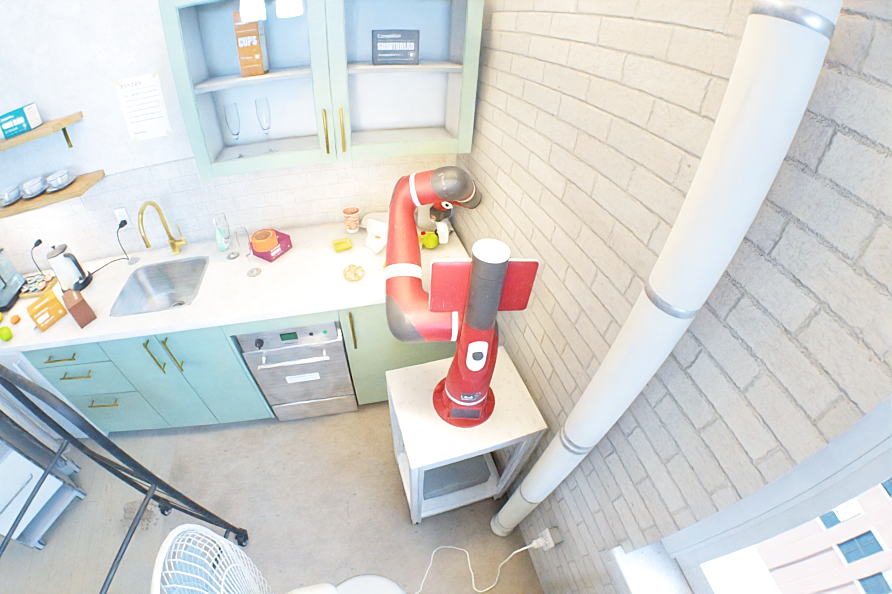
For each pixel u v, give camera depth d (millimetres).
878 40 180
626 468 748
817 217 312
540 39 846
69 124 993
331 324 1442
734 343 463
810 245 327
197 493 1481
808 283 335
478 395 1012
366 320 1464
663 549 728
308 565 1301
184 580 1147
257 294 1345
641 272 666
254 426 1821
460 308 879
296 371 1582
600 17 613
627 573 693
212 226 1602
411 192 1033
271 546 1345
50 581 936
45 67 887
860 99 224
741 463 442
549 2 762
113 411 1450
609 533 809
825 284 311
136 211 1422
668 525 599
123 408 1453
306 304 1314
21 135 873
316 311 1330
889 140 204
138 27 960
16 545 990
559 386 1049
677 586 646
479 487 1504
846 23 207
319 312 1372
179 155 1346
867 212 247
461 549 1396
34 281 1282
